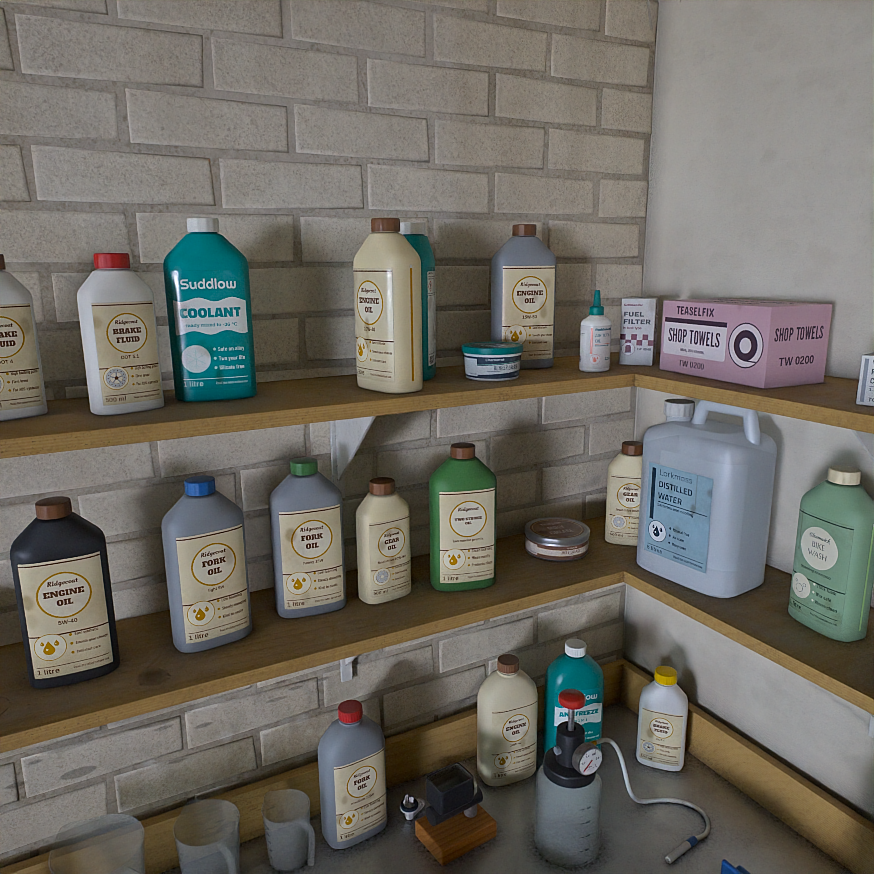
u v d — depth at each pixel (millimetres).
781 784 1226
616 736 1458
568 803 1279
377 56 1083
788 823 1223
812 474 1144
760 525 1114
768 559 1235
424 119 1135
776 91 1121
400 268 940
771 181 1147
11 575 986
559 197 1283
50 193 919
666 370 1165
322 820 1196
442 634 1352
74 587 878
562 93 1243
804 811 1192
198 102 979
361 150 1097
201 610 962
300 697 1236
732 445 1065
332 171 1083
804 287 1119
